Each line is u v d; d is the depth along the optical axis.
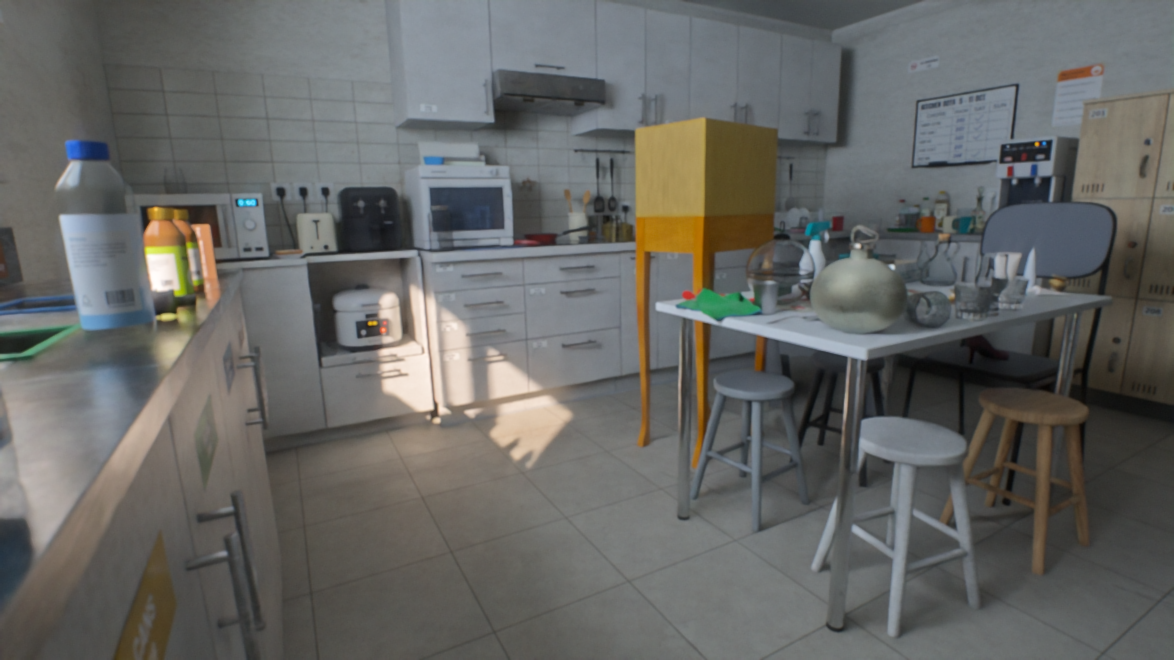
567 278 2.923
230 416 0.973
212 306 0.859
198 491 0.607
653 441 2.570
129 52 2.382
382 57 2.859
